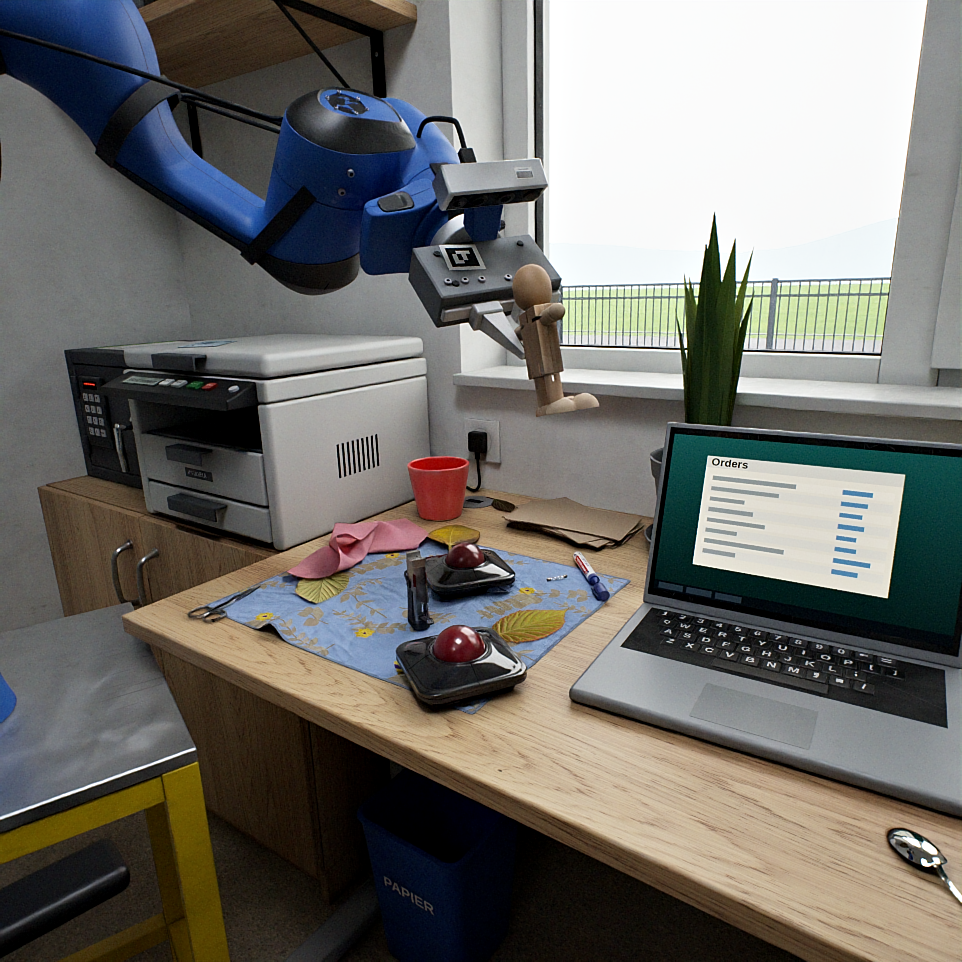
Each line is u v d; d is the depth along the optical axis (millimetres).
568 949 1242
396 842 1102
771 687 676
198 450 1180
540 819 554
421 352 1355
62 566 1634
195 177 647
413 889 1126
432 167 612
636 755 609
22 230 1521
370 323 1500
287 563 1059
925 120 1004
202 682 1379
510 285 584
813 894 467
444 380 1421
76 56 524
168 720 750
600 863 1424
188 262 1815
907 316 1073
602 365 1385
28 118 1502
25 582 1625
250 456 1126
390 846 1127
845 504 757
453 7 1226
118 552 1390
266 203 642
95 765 682
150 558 1348
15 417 1561
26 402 1574
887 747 586
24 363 1560
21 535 1604
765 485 799
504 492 1391
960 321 1020
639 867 507
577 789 570
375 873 1180
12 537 1590
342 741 1307
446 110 1268
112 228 1674
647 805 550
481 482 1429
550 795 564
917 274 1053
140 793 683
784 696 661
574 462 1291
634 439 1210
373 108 605
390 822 1233
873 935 437
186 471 1245
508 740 633
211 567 1257
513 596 924
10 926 543
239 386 1078
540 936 1269
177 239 1809
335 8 1189
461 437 1431
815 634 765
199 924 749
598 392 1190
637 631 790
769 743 595
